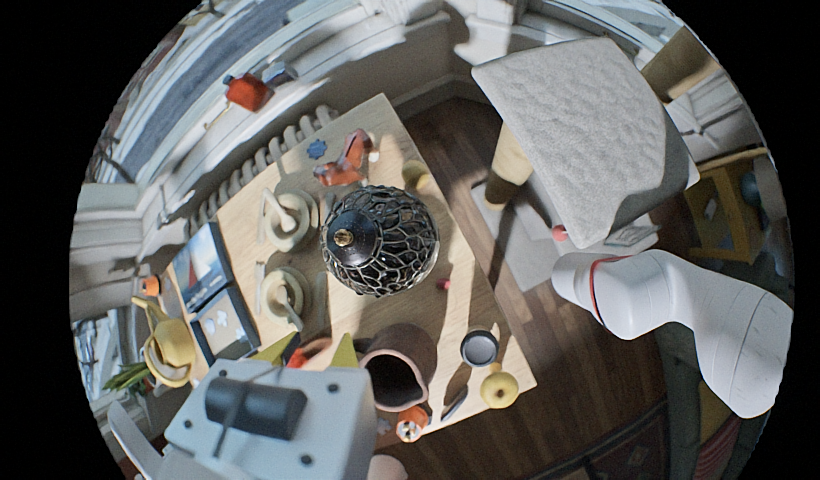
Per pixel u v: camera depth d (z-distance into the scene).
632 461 1.362
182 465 0.063
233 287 0.691
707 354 0.156
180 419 0.104
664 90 0.368
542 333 1.364
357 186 0.644
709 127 0.556
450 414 0.607
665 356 1.115
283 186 0.662
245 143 0.852
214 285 0.668
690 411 0.910
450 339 0.654
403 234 0.359
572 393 1.373
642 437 1.344
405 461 1.496
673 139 0.317
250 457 0.096
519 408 1.407
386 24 0.679
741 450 0.694
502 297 1.369
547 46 0.329
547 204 0.902
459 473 1.473
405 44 0.778
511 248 1.308
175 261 0.682
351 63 0.764
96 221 0.502
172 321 0.697
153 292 0.709
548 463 1.419
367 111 0.626
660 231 1.252
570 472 1.406
